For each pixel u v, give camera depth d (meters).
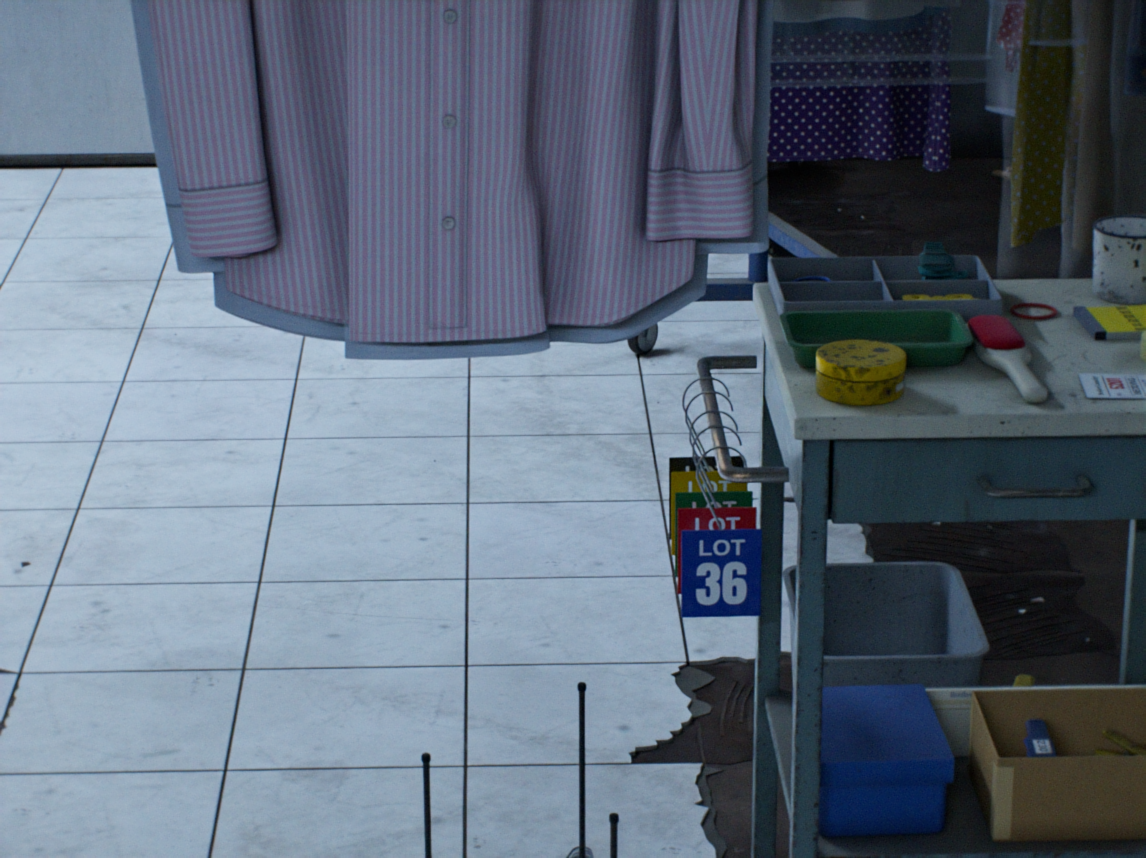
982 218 6.545
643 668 4.263
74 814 3.834
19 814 3.835
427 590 4.541
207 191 2.394
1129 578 3.416
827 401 2.916
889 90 4.857
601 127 2.389
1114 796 3.079
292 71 2.380
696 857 3.718
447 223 2.411
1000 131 7.025
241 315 2.522
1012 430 2.883
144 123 6.961
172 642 4.356
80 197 6.734
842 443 2.893
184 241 2.475
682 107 2.388
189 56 2.354
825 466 2.901
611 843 3.073
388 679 4.230
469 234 2.420
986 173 6.916
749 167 2.421
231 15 2.344
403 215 2.406
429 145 2.388
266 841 3.762
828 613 3.796
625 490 4.947
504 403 5.369
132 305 5.946
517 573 4.605
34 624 4.421
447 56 2.361
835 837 3.105
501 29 2.355
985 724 3.137
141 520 4.823
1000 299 3.122
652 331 5.620
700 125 2.388
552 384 5.470
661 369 5.551
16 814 3.835
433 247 2.418
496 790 3.896
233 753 4.003
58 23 6.870
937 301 3.118
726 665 4.290
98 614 4.456
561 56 2.397
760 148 2.491
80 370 5.556
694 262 2.463
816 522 2.921
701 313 5.883
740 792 3.899
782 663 4.296
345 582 4.572
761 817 3.498
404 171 2.394
